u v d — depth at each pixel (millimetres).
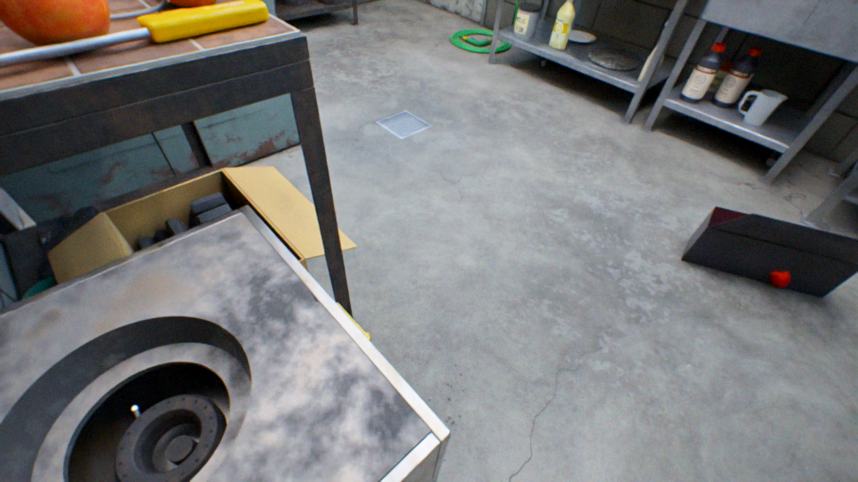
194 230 433
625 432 920
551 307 1159
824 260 1159
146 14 440
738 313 1186
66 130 343
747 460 893
